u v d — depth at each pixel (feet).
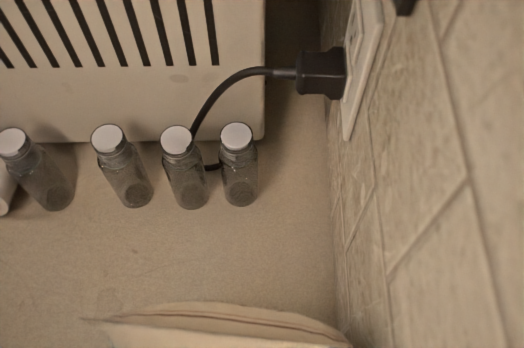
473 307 0.442
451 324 0.493
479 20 0.439
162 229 1.411
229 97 1.292
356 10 0.927
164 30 1.071
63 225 1.422
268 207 1.444
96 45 1.111
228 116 1.370
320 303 1.296
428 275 0.565
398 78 0.710
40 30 1.069
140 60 1.159
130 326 0.649
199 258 1.365
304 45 1.784
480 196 0.431
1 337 1.260
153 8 1.014
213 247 1.381
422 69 0.600
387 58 0.778
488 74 0.420
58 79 1.219
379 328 0.800
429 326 0.558
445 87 0.521
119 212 1.441
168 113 1.355
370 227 0.882
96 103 1.310
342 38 1.261
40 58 1.150
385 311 0.762
